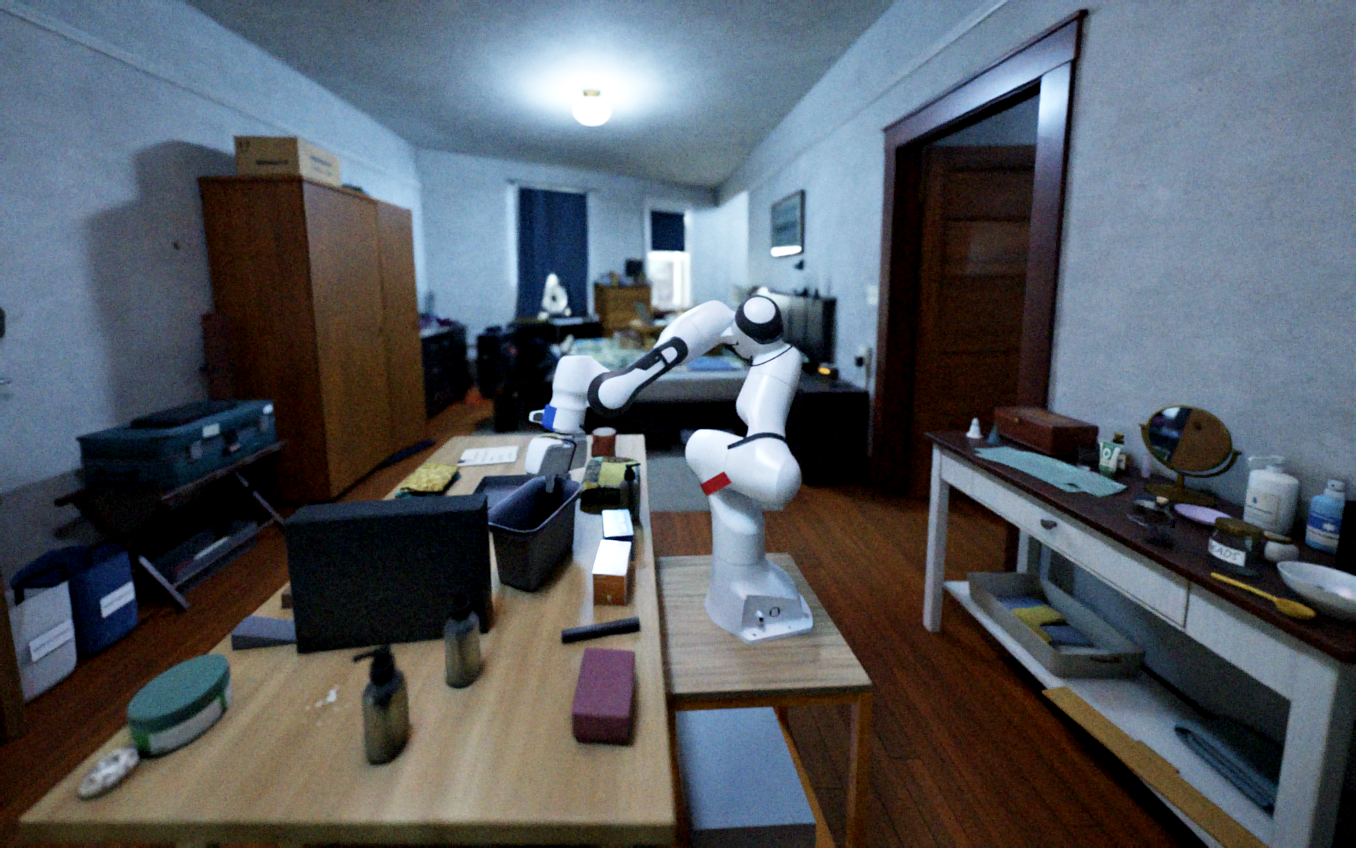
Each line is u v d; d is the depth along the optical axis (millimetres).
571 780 517
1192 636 855
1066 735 1246
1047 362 1553
